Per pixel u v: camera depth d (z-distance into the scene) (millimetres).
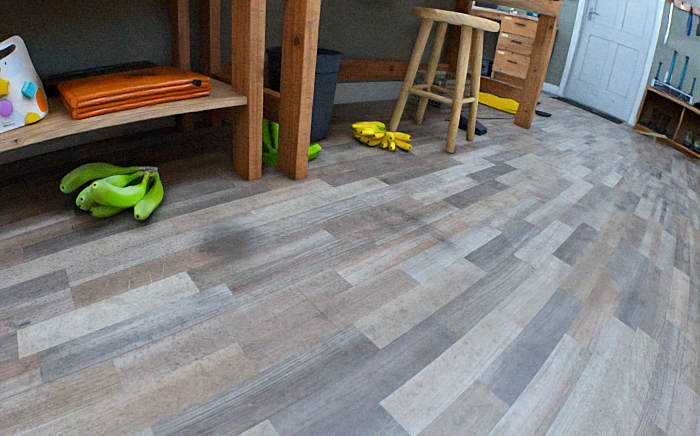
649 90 2525
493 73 3532
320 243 699
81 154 1021
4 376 395
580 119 2332
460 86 1096
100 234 679
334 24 1442
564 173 1185
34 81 610
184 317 521
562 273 662
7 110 563
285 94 851
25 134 563
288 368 461
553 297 599
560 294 606
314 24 726
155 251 646
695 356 455
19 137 551
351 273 630
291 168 924
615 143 1854
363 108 1628
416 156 1143
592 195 1041
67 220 714
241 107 827
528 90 1622
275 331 512
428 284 616
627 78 2791
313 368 463
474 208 869
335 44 1500
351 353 486
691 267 714
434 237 743
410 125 1454
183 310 532
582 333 522
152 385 422
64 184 688
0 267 571
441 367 470
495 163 1171
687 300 595
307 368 462
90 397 395
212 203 803
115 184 726
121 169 755
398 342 505
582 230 825
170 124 1255
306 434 386
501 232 781
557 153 1398
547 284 630
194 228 716
